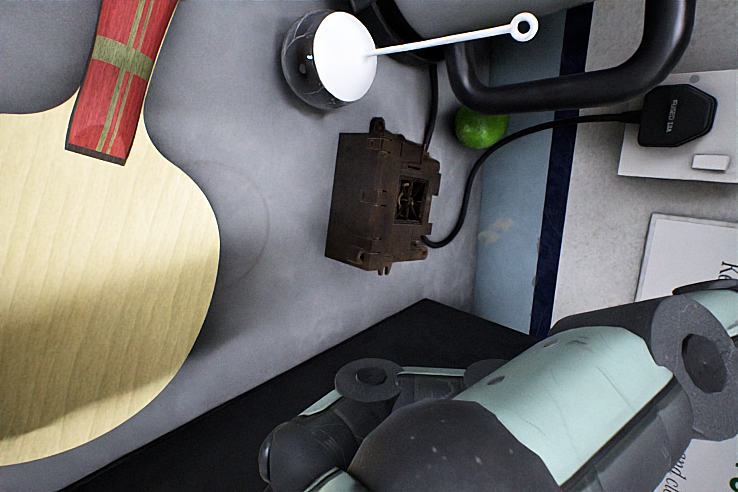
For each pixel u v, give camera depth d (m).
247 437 0.252
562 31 0.404
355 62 0.233
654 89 0.315
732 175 0.311
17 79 0.175
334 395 0.072
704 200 0.354
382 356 0.339
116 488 0.217
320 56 0.227
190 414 0.267
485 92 0.301
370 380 0.074
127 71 0.184
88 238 0.194
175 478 0.223
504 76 0.455
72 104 0.180
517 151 0.463
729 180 0.313
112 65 0.181
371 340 0.364
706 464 0.390
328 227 0.324
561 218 0.444
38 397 0.193
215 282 0.262
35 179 0.176
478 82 0.309
